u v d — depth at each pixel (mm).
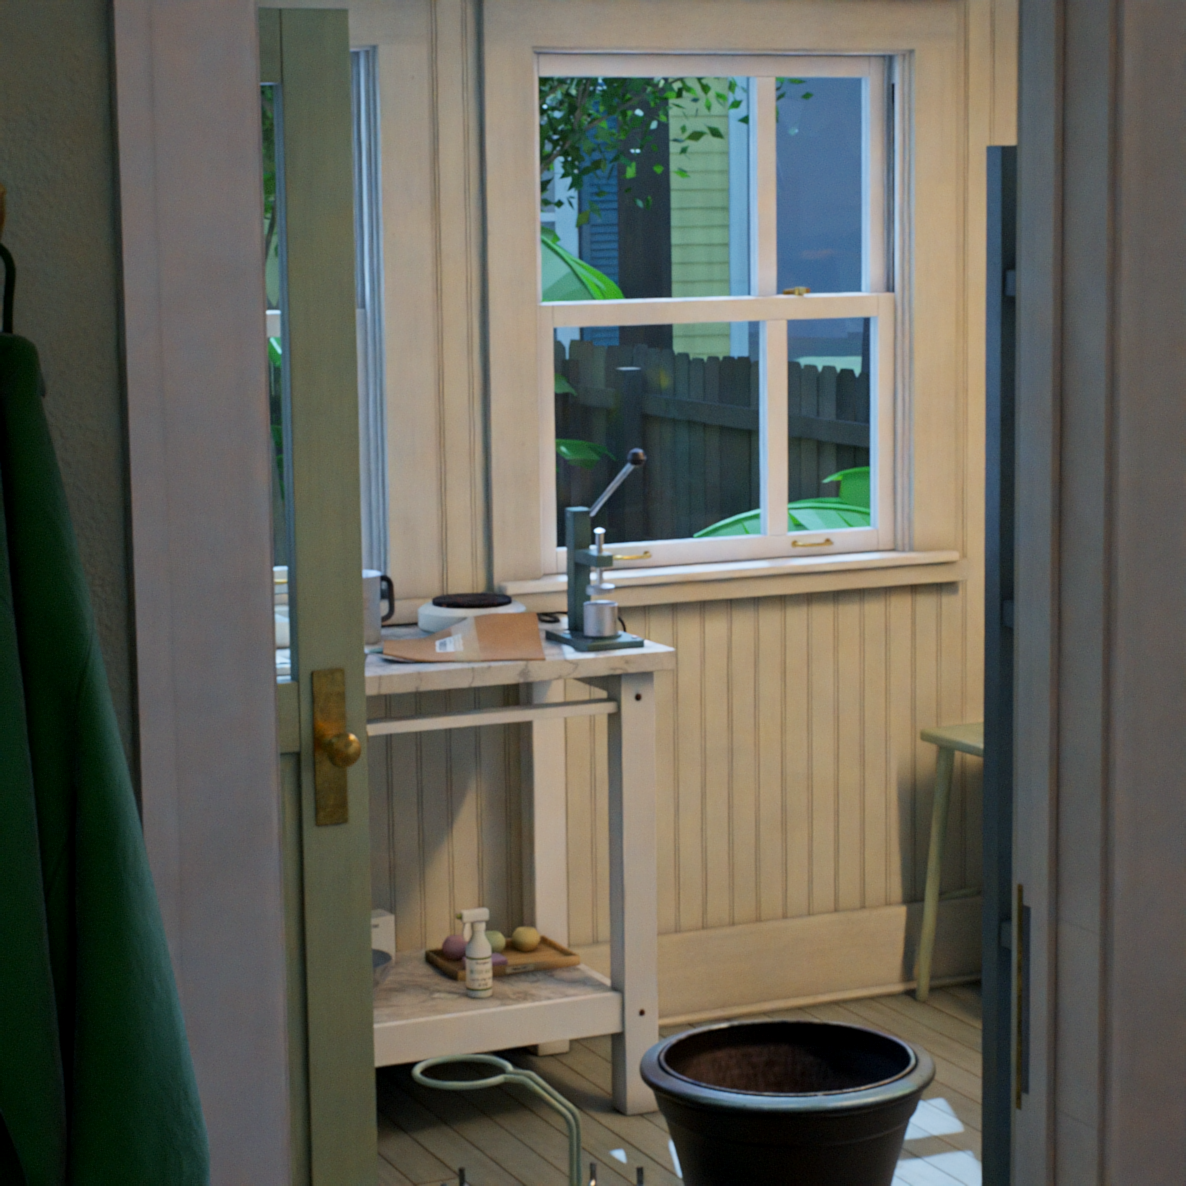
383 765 5857
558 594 5921
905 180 6191
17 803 2174
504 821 5982
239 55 2397
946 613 6359
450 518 5852
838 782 6297
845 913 6330
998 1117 3450
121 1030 2152
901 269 6223
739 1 5954
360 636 4460
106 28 2367
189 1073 2202
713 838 6188
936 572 6283
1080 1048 2924
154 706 2430
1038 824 2945
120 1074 2141
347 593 4442
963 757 6421
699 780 6157
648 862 5515
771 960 6259
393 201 5699
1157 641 2848
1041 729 2927
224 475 2438
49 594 2248
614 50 5877
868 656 6291
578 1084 5765
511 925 6017
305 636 4420
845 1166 4372
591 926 6093
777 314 6134
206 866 2473
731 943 6213
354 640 4456
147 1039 2166
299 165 4327
